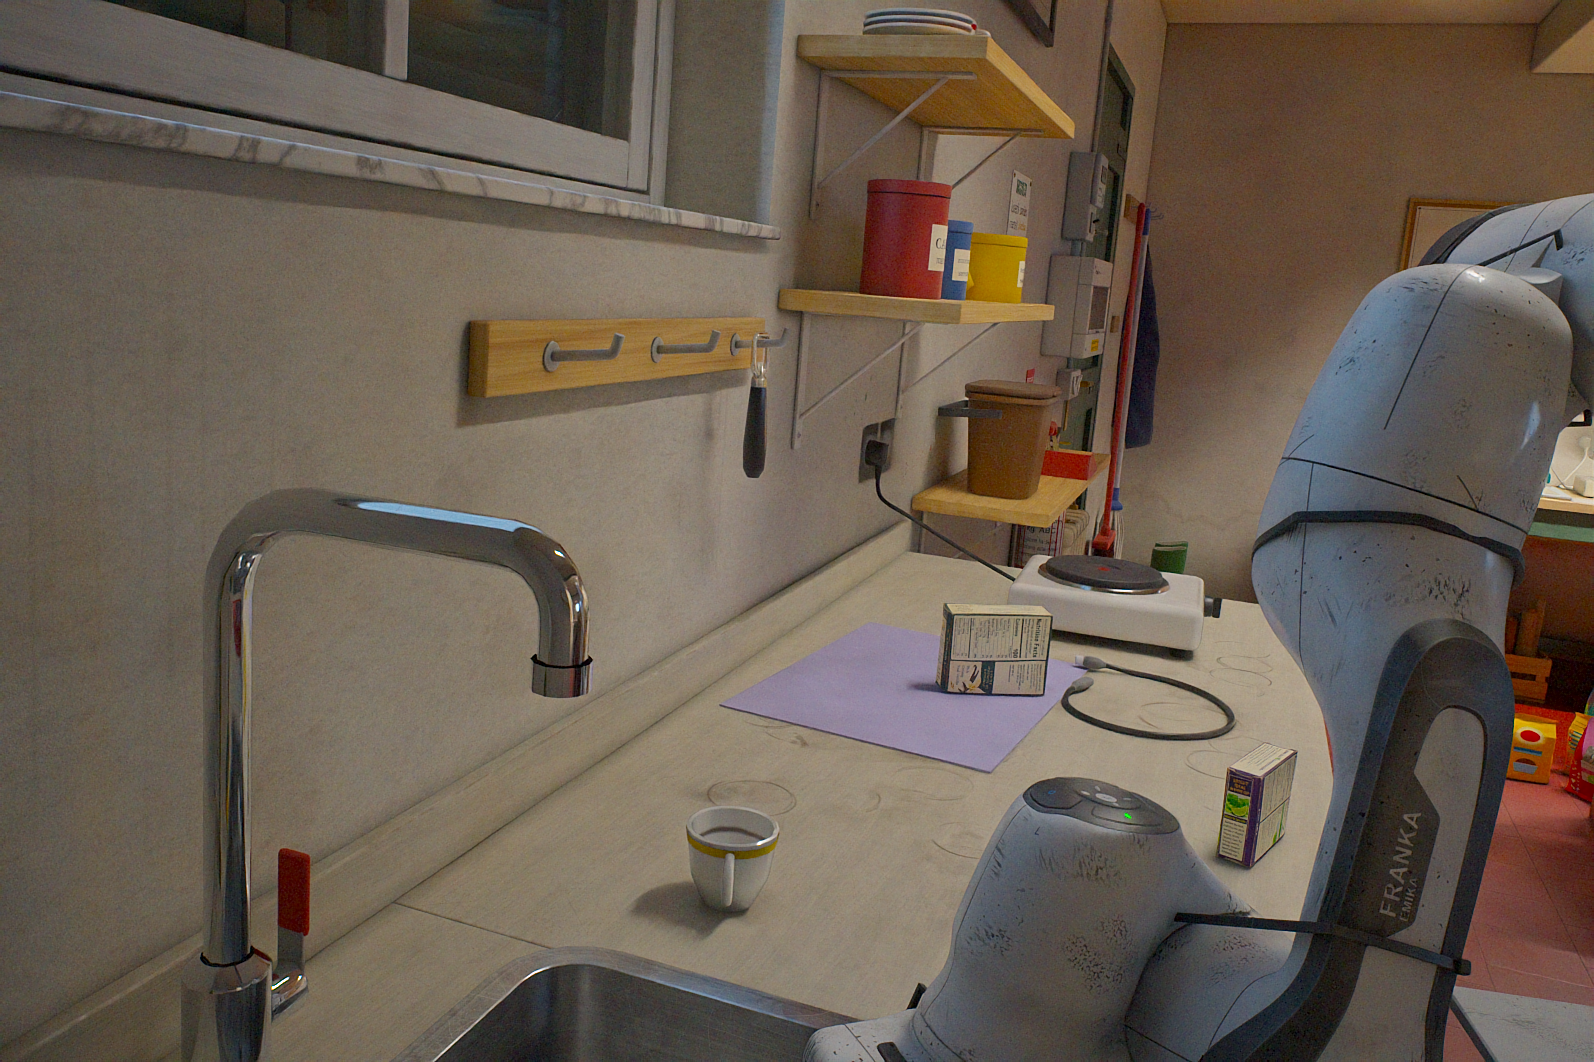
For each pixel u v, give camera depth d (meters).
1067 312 3.021
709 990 0.734
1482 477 0.542
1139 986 0.587
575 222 0.937
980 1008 0.574
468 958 0.751
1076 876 0.560
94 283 0.558
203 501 0.633
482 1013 0.695
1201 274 5.031
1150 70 4.603
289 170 0.659
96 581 0.579
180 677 0.634
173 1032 0.642
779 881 0.876
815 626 1.523
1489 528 0.546
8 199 0.515
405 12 0.913
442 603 0.840
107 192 0.558
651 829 0.941
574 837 0.919
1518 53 4.547
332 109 0.856
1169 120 4.999
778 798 1.014
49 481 0.550
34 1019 0.579
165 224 0.590
